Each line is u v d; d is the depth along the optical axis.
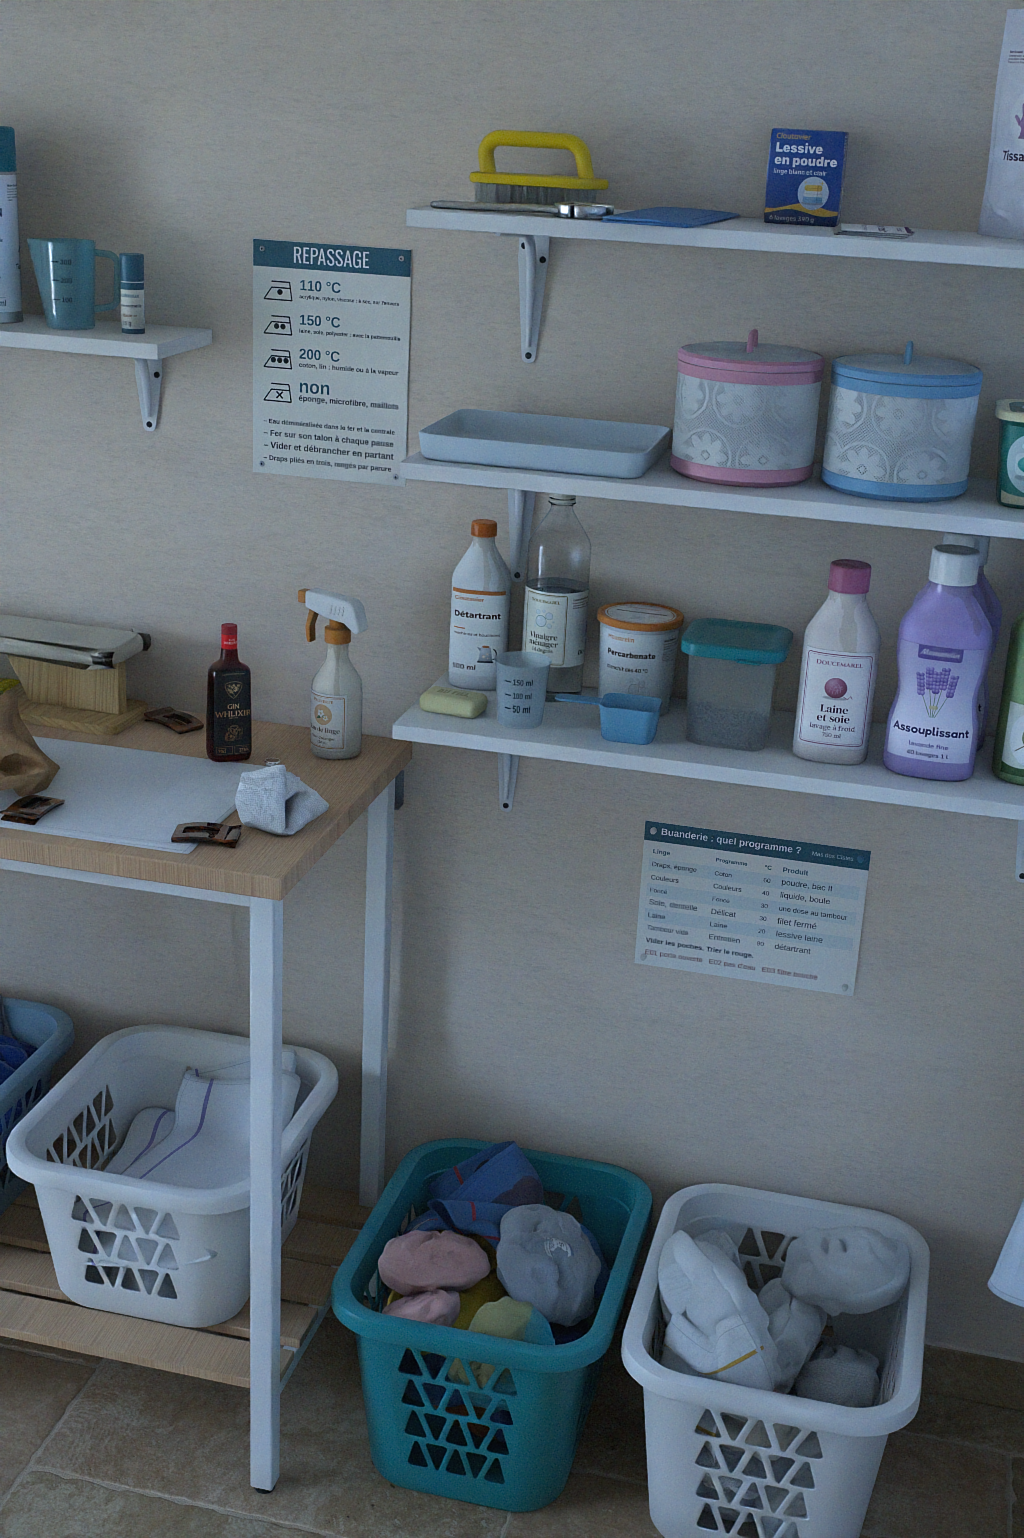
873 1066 2.512
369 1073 2.650
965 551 2.091
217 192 2.343
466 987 2.627
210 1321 2.435
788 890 2.457
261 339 2.389
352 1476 2.432
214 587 2.522
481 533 2.333
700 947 2.515
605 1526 2.370
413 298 2.326
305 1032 2.718
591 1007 2.589
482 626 2.364
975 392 2.049
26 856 2.127
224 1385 2.588
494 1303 2.293
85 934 2.757
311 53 2.259
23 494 2.547
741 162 2.177
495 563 2.345
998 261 1.917
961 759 2.143
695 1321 2.281
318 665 2.521
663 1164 2.642
